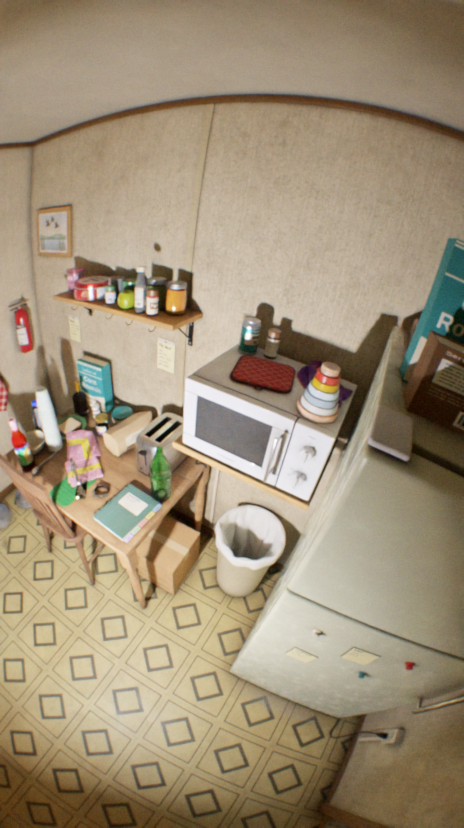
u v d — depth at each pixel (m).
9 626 1.340
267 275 1.016
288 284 1.005
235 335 1.211
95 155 0.926
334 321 1.011
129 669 1.369
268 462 0.901
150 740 1.103
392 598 0.520
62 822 0.603
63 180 1.053
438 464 0.410
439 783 0.501
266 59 0.366
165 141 0.816
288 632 0.788
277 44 0.290
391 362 0.621
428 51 0.175
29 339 1.633
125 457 1.485
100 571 1.759
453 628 0.494
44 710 1.065
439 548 0.410
